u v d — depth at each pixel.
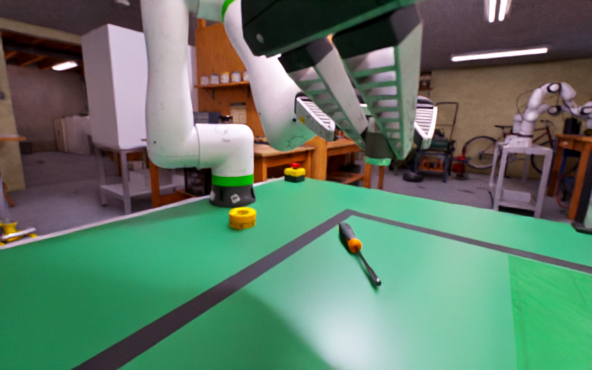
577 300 0.421
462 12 2.771
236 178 0.823
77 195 3.372
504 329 0.359
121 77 2.413
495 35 3.459
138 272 0.470
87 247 0.555
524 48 3.895
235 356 0.308
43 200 3.145
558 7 2.602
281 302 0.402
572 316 0.385
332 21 0.119
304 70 0.193
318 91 0.180
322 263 0.514
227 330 0.346
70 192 3.495
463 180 4.814
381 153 0.179
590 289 0.450
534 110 2.935
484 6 2.444
